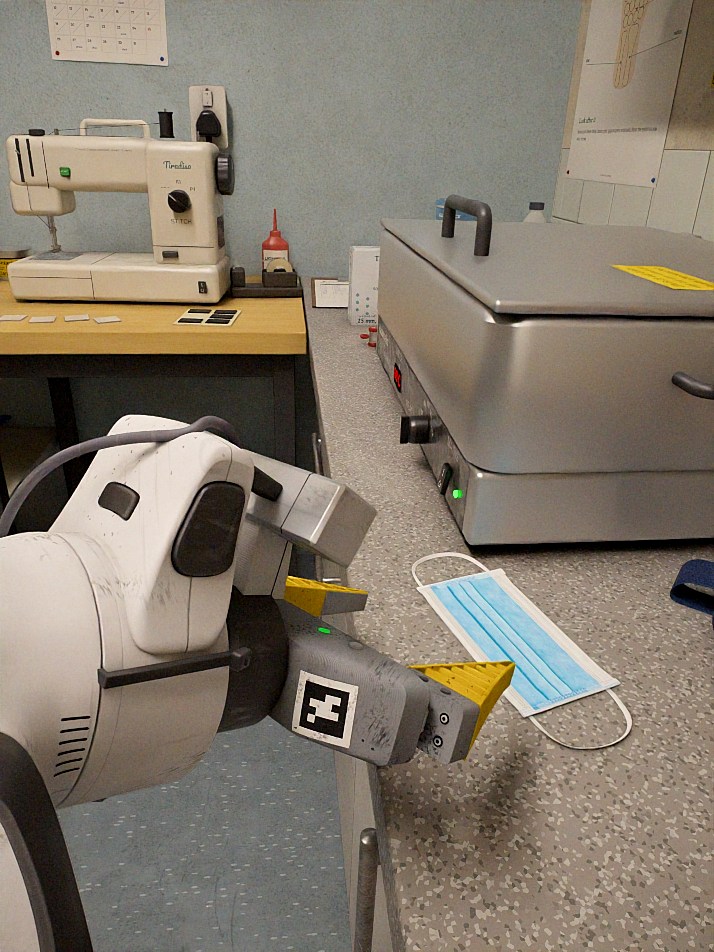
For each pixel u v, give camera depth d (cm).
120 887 118.3
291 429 124.8
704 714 38.3
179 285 127.1
